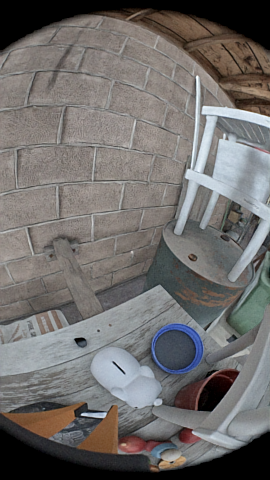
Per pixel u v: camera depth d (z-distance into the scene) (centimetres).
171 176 106.4
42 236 72.3
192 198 60.1
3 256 60.3
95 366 22.8
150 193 104.2
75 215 79.0
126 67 37.3
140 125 67.3
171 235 69.5
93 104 46.8
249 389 6.3
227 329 75.4
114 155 71.5
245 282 49.4
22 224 60.9
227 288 45.9
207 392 23.0
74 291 54.0
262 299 56.0
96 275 120.1
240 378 9.8
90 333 38.1
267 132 28.2
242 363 80.9
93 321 41.9
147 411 19.2
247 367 10.9
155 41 23.3
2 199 47.3
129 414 18.0
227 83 63.0
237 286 45.7
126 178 85.2
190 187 58.3
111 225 99.9
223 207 218.9
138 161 82.4
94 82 38.2
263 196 37.6
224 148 43.8
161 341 39.6
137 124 66.0
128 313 47.2
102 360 23.3
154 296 55.3
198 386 18.8
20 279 74.8
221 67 47.4
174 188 116.7
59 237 79.9
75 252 88.4
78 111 45.8
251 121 25.8
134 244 127.1
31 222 63.9
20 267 71.3
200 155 49.5
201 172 53.0
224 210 230.6
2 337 54.0
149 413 18.6
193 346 38.5
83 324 40.1
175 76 50.5
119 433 11.6
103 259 113.5
